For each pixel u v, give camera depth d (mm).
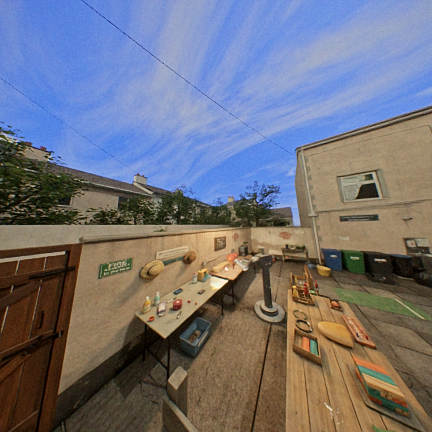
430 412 955
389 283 2979
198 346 1451
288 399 688
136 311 1464
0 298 809
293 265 4453
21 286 876
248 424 916
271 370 1253
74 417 969
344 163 4491
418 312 2007
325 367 837
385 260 3342
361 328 1113
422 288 2732
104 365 1183
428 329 1690
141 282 1546
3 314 812
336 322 1216
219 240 3325
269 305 2055
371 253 3492
